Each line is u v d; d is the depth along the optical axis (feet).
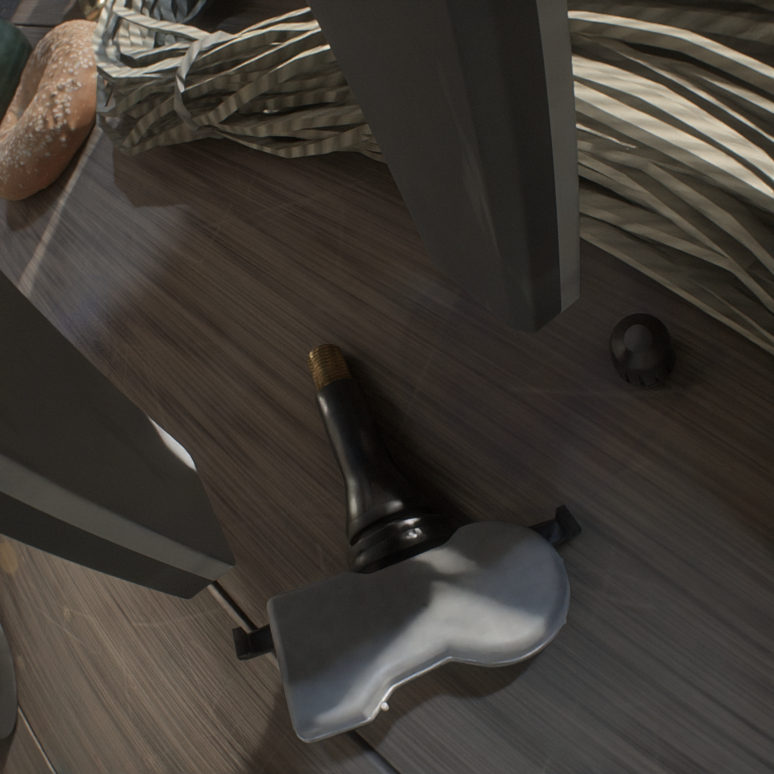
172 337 0.496
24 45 0.799
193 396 0.470
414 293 0.379
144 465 0.188
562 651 0.298
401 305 0.383
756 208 0.201
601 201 0.254
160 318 0.510
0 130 0.695
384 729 0.341
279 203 0.455
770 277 0.203
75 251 0.620
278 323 0.435
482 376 0.347
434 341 0.367
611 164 0.235
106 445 0.169
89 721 0.499
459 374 0.355
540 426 0.325
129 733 0.464
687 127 0.200
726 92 0.220
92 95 0.625
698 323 0.289
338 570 0.376
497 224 0.166
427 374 0.366
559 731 0.289
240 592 0.415
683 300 0.294
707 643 0.260
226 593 0.433
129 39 0.493
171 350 0.494
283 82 0.349
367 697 0.237
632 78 0.225
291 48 0.334
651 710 0.267
